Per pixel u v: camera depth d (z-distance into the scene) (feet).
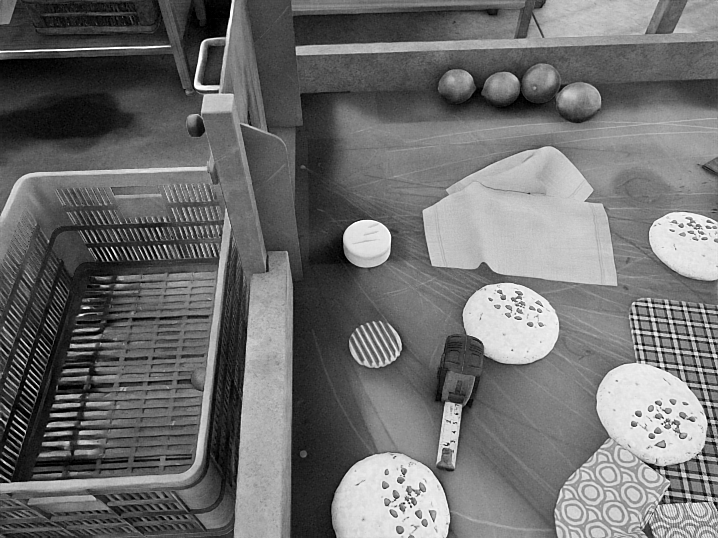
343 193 2.632
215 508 2.970
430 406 2.006
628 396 1.955
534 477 1.859
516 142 2.844
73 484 2.488
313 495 1.824
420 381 2.064
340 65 2.957
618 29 7.738
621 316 2.230
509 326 2.135
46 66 7.226
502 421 1.973
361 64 2.960
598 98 2.806
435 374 2.079
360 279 2.337
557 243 2.439
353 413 1.990
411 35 7.650
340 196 2.620
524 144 2.835
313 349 2.141
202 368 3.741
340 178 2.691
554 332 2.146
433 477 1.827
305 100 3.045
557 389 2.045
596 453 1.886
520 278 2.340
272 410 1.754
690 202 2.597
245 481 1.626
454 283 2.325
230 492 3.182
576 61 3.022
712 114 2.975
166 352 3.969
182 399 4.519
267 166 1.815
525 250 2.412
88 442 4.311
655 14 3.008
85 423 4.401
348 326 2.203
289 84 2.692
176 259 4.375
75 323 4.111
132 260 4.365
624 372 2.024
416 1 6.525
